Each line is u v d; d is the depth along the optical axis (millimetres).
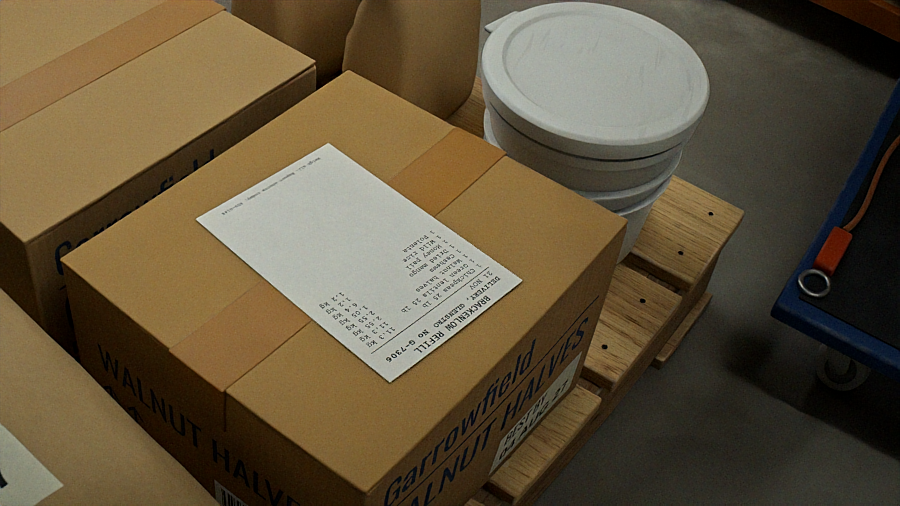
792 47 1490
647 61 922
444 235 737
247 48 928
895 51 1470
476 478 740
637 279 951
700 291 1061
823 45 1491
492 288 694
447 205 764
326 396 627
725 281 1121
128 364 718
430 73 1074
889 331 862
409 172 794
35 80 892
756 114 1365
